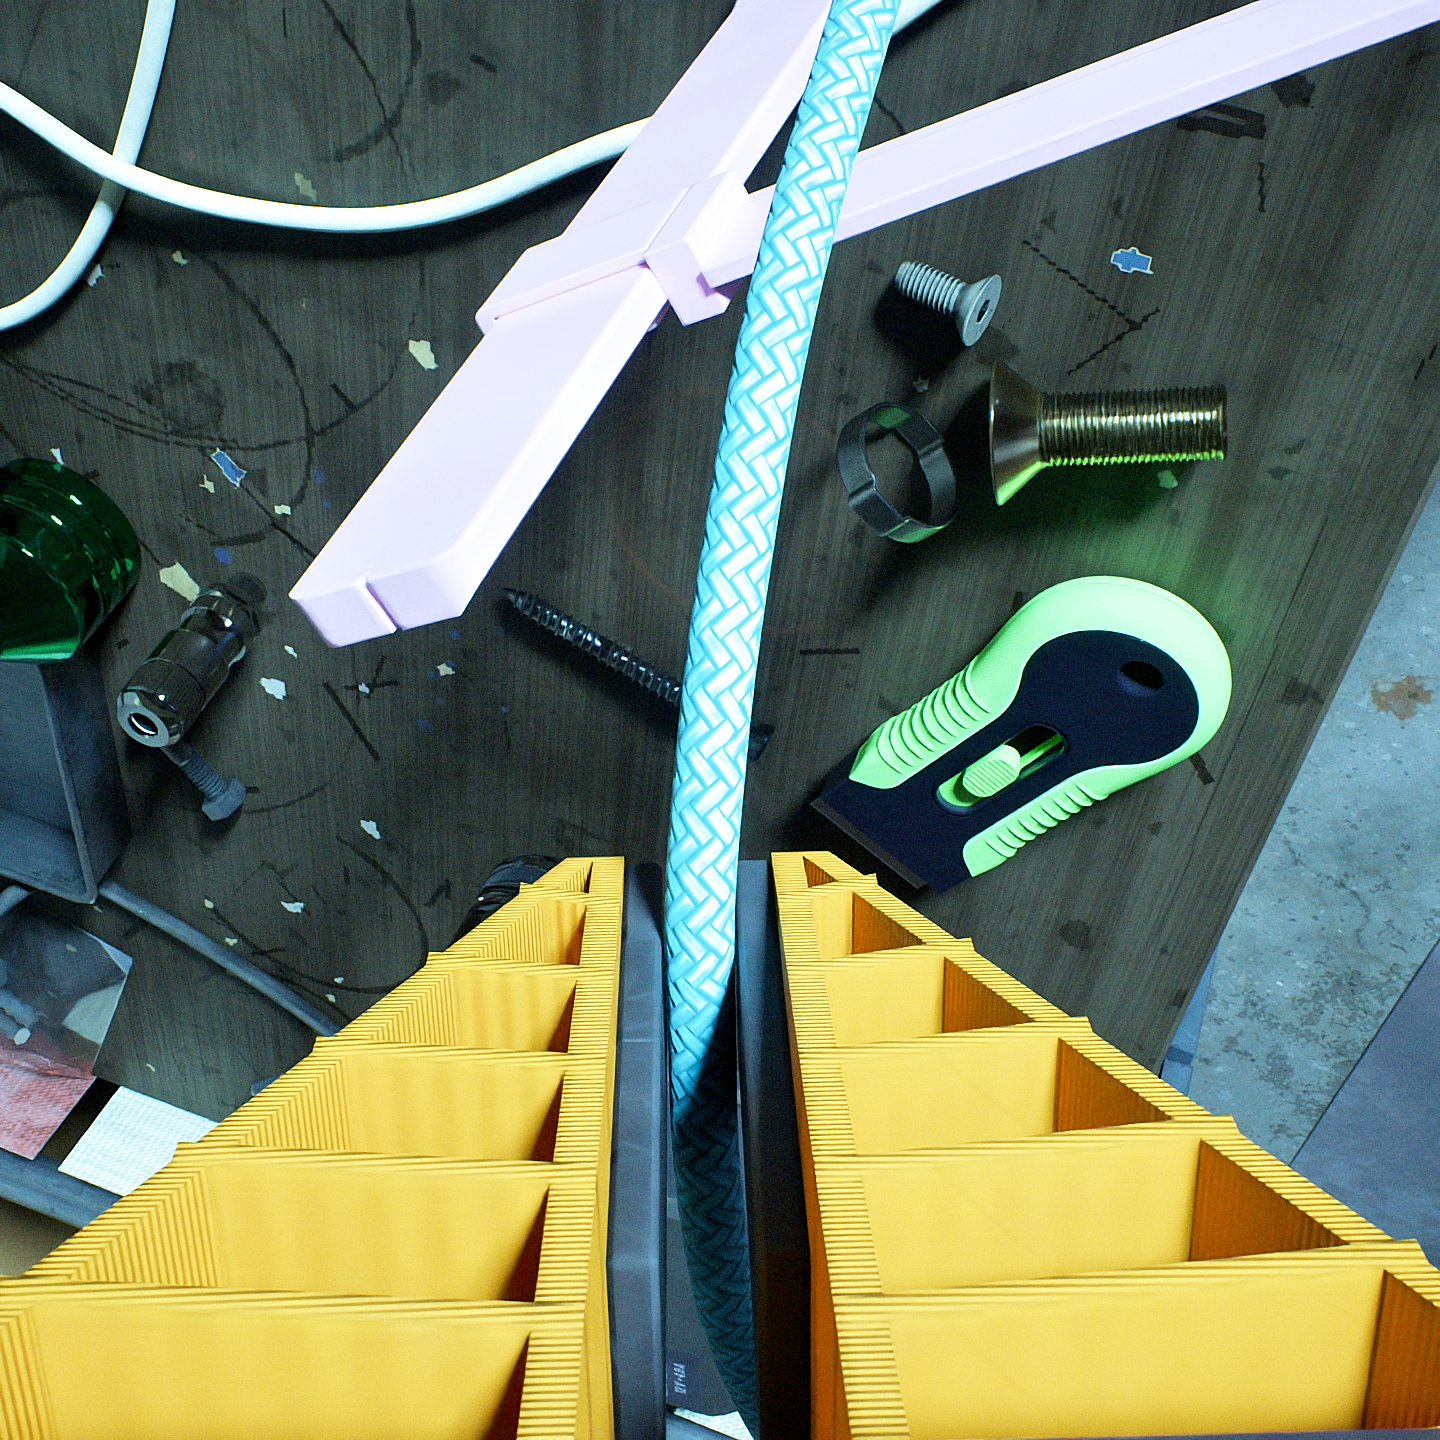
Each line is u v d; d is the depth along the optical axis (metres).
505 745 0.566
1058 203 0.389
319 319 0.478
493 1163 0.069
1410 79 0.349
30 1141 0.779
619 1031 0.087
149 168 0.463
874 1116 0.078
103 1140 0.784
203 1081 0.775
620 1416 0.076
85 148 0.453
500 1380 0.060
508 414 0.251
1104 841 0.509
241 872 0.661
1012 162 0.239
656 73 0.400
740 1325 0.106
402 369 0.480
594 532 0.495
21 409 0.538
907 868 0.525
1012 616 0.467
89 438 0.537
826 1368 0.065
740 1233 0.102
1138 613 0.435
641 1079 0.084
